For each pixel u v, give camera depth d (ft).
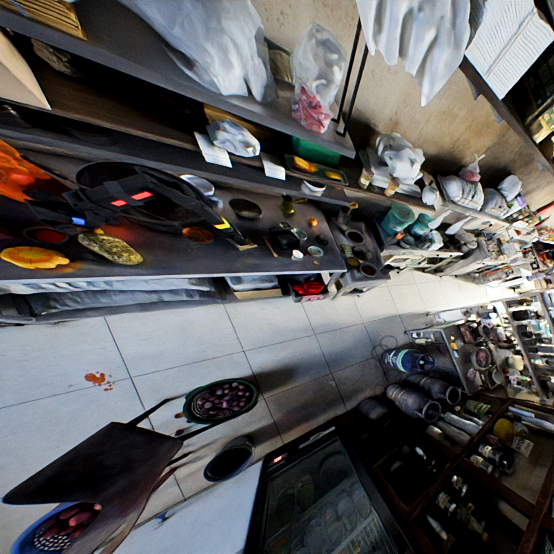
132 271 2.369
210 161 1.962
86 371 3.479
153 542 2.930
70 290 2.861
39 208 1.577
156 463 2.908
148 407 3.790
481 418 5.891
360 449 4.902
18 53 1.284
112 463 2.732
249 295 4.427
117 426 2.796
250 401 4.388
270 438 4.767
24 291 2.574
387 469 4.210
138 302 3.633
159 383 3.940
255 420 4.680
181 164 1.928
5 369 3.058
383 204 4.727
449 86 2.492
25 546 2.411
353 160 3.000
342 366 6.238
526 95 2.488
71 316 3.302
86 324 3.593
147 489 2.324
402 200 3.499
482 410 5.721
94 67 1.535
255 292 4.389
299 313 5.841
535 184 5.481
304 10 1.653
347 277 4.579
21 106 1.442
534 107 2.476
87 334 3.574
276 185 2.451
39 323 3.188
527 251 12.077
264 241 3.331
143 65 1.243
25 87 1.224
